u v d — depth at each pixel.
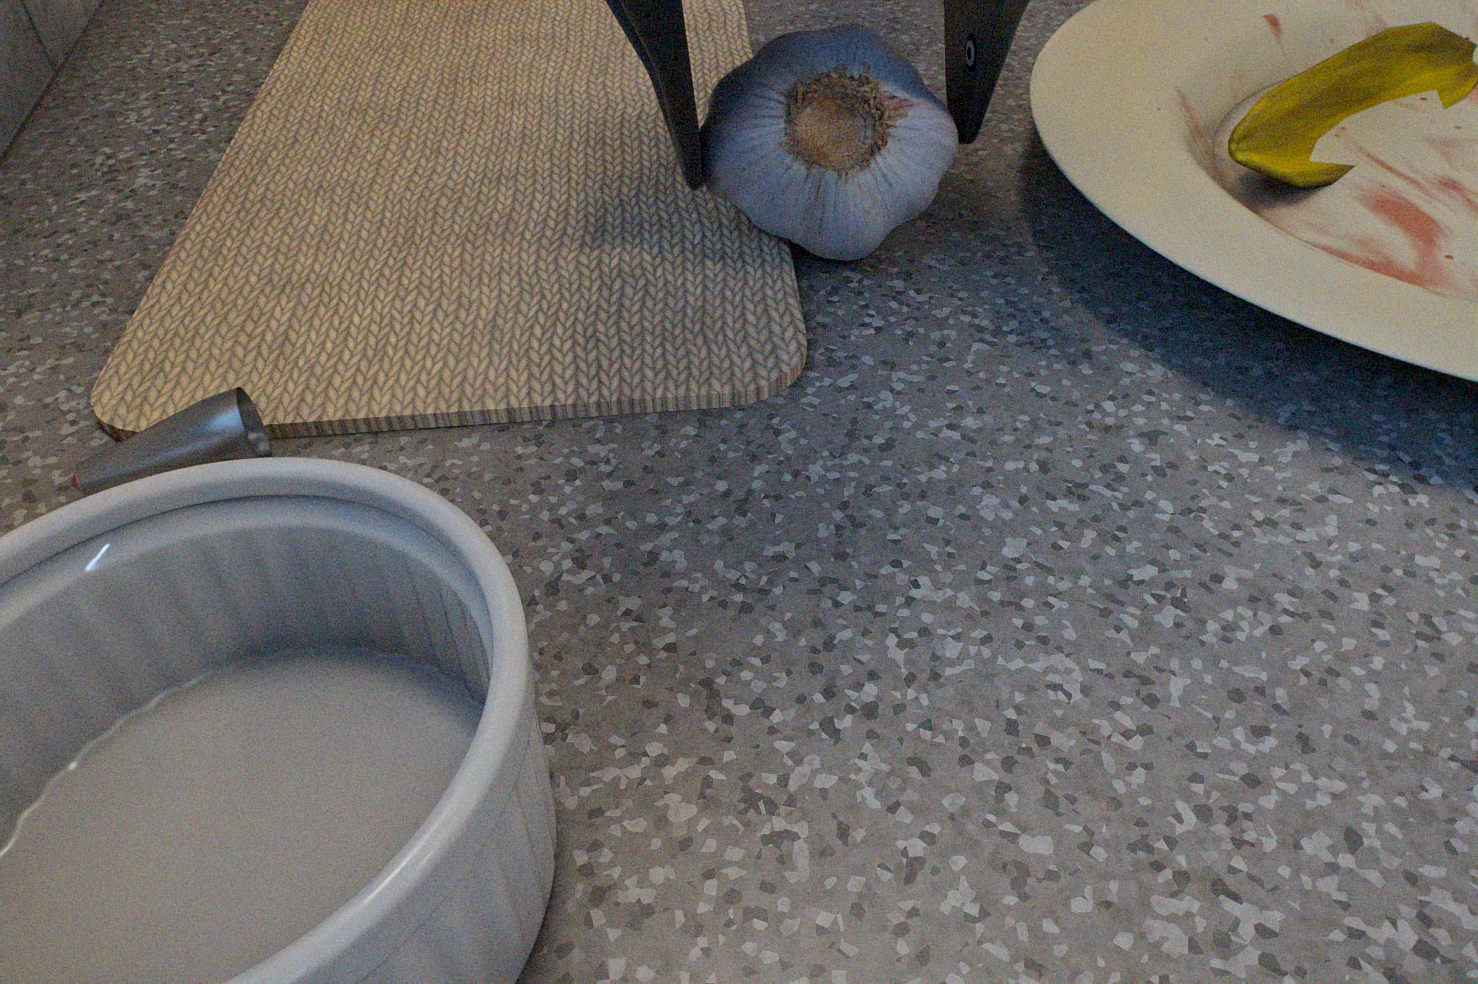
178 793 0.175
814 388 0.255
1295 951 0.159
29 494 0.239
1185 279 0.281
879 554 0.217
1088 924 0.163
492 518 0.229
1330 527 0.218
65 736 0.178
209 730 0.184
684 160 0.265
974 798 0.178
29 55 0.381
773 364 0.256
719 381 0.252
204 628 0.186
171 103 0.380
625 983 0.159
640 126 0.346
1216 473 0.230
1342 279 0.242
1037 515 0.223
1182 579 0.210
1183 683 0.193
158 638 0.182
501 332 0.269
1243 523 0.219
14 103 0.366
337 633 0.192
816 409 0.250
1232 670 0.194
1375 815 0.174
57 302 0.293
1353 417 0.241
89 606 0.172
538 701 0.195
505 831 0.143
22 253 0.312
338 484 0.170
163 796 0.175
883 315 0.275
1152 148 0.289
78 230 0.320
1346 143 0.316
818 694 0.194
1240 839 0.171
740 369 0.255
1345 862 0.168
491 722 0.135
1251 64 0.342
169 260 0.299
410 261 0.294
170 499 0.171
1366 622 0.201
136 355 0.268
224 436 0.228
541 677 0.199
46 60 0.393
